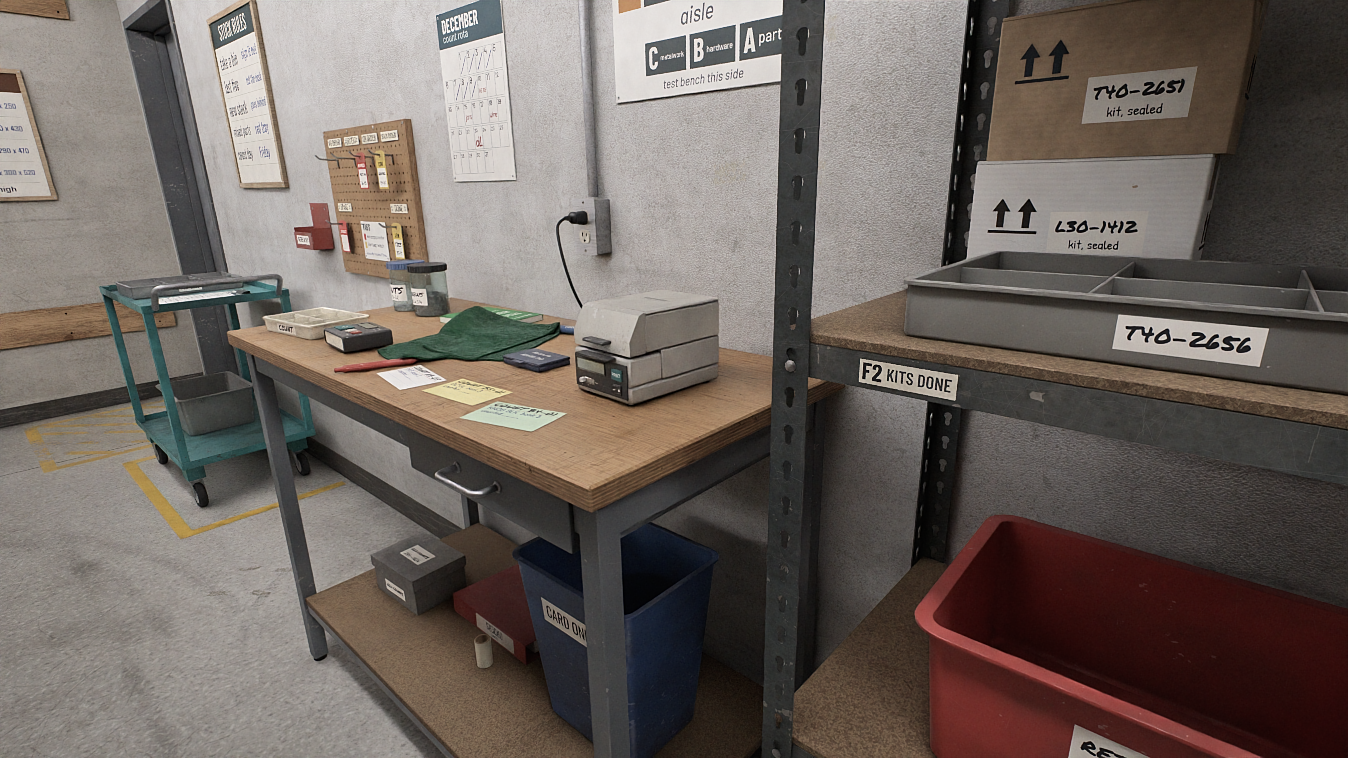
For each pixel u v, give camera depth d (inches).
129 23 135.79
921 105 36.26
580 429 33.43
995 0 32.79
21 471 116.91
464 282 72.33
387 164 76.07
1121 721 21.47
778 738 28.83
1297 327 15.87
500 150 62.29
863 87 38.17
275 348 51.83
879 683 31.27
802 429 24.21
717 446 33.38
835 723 29.02
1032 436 36.33
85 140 140.86
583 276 58.68
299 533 64.47
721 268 48.12
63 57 136.10
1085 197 27.75
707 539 55.71
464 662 56.61
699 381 39.85
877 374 21.77
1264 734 27.45
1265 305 20.14
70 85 137.62
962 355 19.86
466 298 72.81
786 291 23.31
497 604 61.35
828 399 44.57
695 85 45.71
